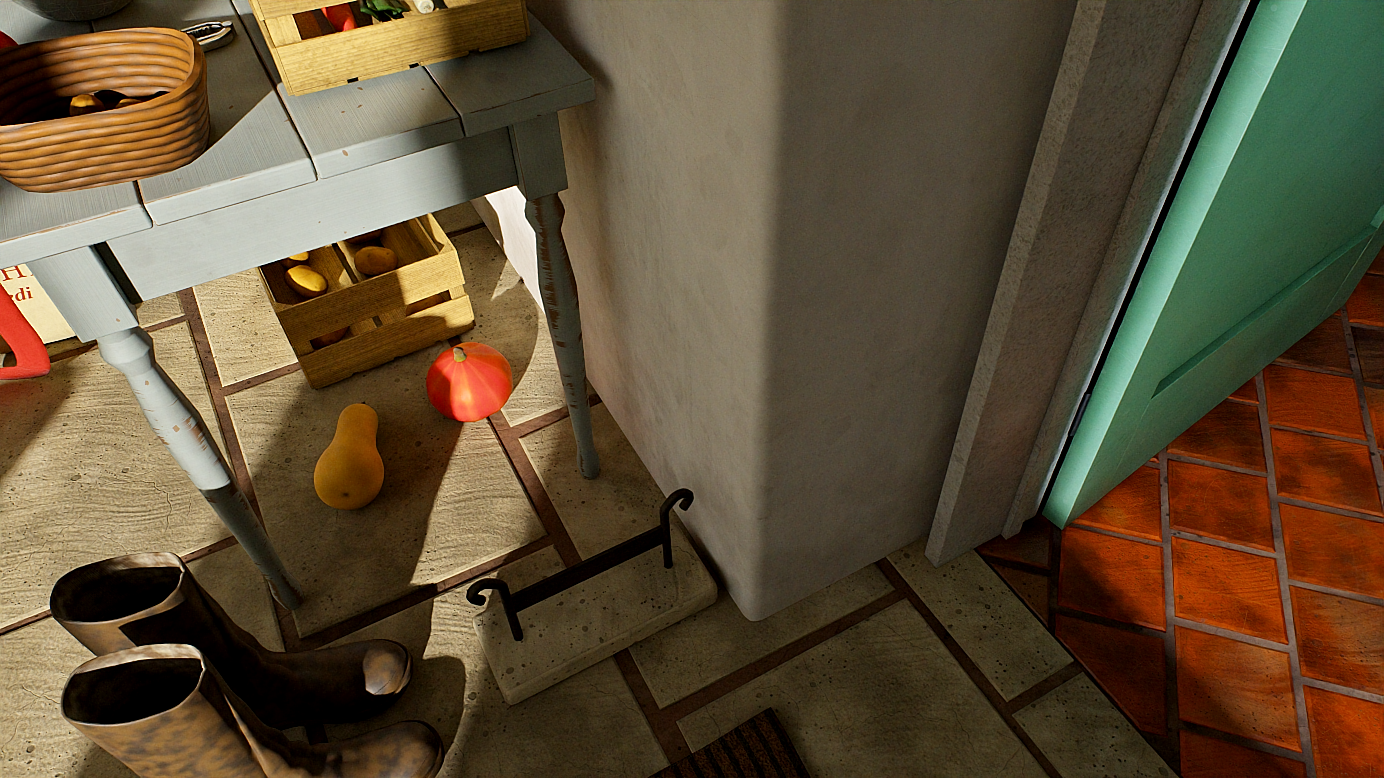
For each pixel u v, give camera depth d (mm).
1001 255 1097
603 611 1375
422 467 1631
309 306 1631
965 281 1095
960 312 1133
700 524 1447
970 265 1079
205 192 923
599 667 1373
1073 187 976
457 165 1101
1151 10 855
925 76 849
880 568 1479
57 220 887
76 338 1872
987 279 1115
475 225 2100
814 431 1145
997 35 861
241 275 1993
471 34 1057
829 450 1192
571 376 1410
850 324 1038
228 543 1540
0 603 1473
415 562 1500
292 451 1662
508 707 1336
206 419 1720
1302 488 1562
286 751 1151
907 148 899
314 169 963
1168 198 2096
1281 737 1287
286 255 1070
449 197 1123
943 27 822
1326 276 1604
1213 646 1377
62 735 1327
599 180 1254
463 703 1341
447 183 1110
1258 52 937
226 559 1512
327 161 961
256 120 1000
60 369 1814
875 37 791
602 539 1521
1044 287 1077
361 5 1114
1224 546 1495
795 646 1393
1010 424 1266
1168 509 1544
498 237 2015
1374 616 1406
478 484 1603
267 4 946
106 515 1580
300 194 1032
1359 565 1463
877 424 1209
